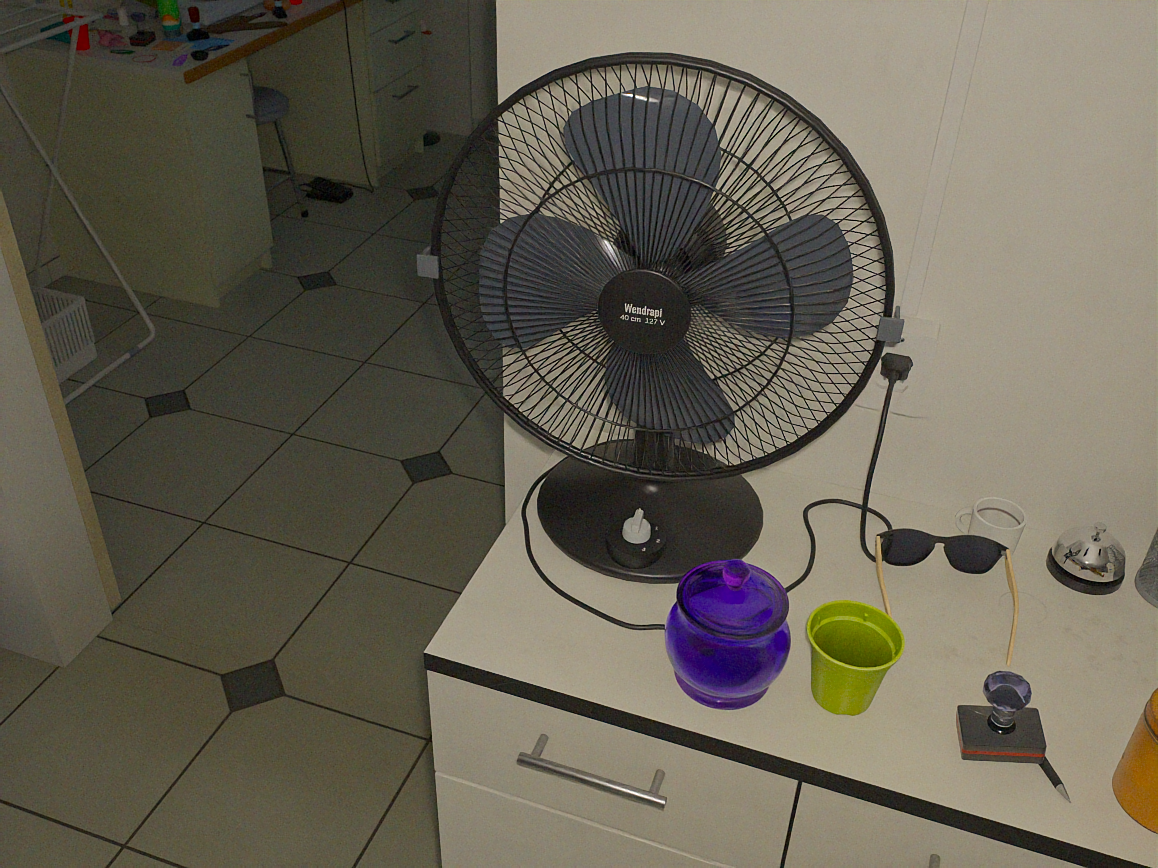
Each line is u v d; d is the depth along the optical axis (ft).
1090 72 3.493
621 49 3.958
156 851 6.471
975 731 3.477
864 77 3.729
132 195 11.247
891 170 3.866
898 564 4.233
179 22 11.063
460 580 8.400
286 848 6.507
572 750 3.844
